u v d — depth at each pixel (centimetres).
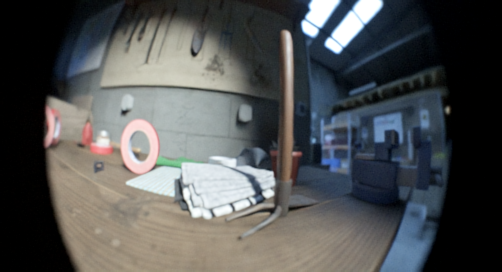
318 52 494.2
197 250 9.6
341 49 438.0
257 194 24.2
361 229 10.6
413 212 60.0
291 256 9.8
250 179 25.2
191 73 63.6
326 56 502.8
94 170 13.2
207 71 66.0
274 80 75.8
